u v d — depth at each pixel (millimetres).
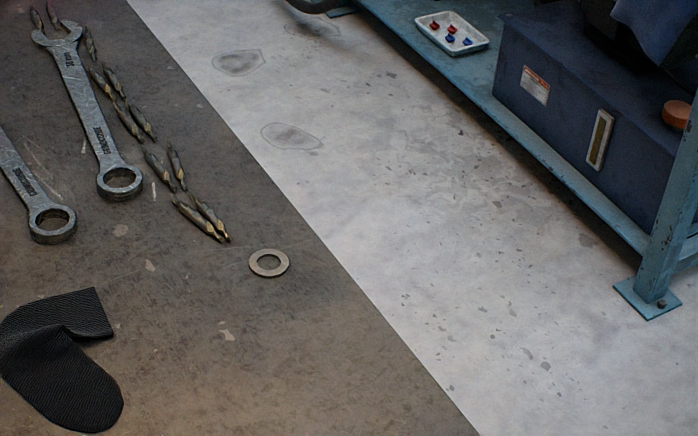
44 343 839
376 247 2095
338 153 2319
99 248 954
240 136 2348
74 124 1096
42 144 1067
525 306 1991
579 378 1859
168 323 889
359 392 843
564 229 2167
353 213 2169
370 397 840
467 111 2470
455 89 2538
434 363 1871
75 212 990
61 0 1295
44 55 1196
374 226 2142
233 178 1040
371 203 2196
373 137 2371
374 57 2627
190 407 822
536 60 2158
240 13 2762
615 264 2093
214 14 2752
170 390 834
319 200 2195
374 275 2034
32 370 836
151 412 816
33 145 1065
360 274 2034
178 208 1002
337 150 2327
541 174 2303
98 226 977
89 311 890
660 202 1948
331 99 2476
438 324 1944
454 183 2261
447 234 2135
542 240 2137
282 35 2685
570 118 2118
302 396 837
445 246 2107
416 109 2464
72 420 801
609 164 2051
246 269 944
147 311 898
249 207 1008
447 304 1985
